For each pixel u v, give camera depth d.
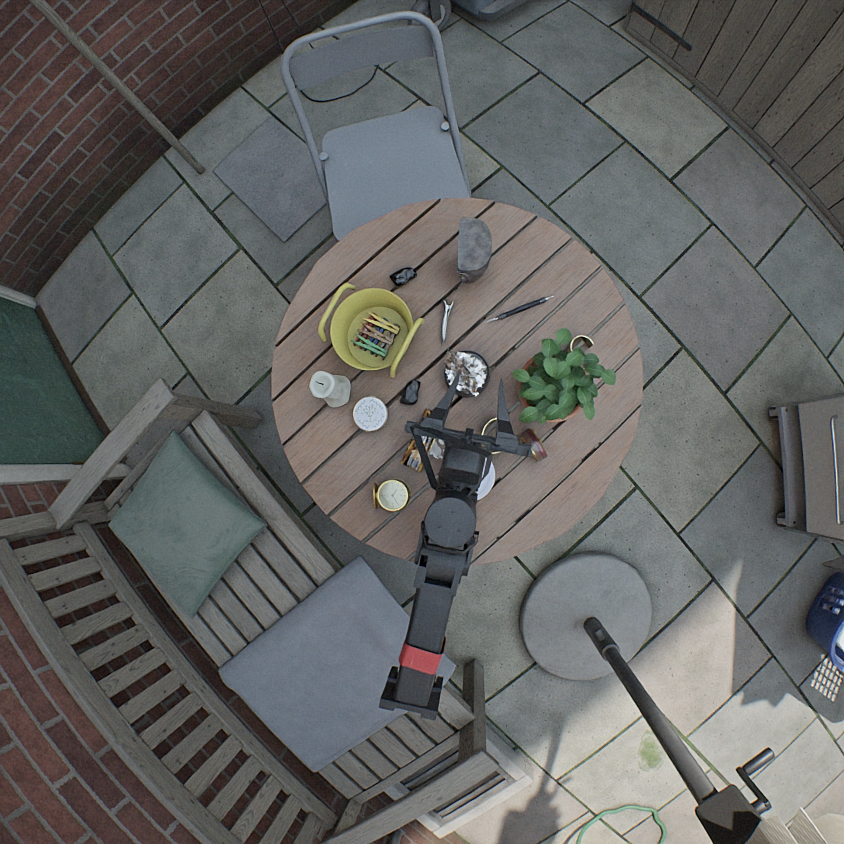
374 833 0.970
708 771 1.444
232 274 1.803
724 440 1.568
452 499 0.606
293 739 1.195
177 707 1.036
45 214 1.647
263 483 1.283
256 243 1.804
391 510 0.920
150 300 1.833
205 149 1.876
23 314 1.776
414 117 1.302
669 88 1.699
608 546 1.580
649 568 1.558
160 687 1.043
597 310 0.942
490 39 1.795
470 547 0.655
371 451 0.962
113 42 1.288
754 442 1.554
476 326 0.981
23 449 1.300
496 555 0.920
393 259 0.992
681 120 1.682
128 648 1.056
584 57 1.747
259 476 1.339
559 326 0.946
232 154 1.845
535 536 0.916
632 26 1.680
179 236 1.846
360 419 0.939
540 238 0.965
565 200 1.699
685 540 1.552
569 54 1.754
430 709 0.658
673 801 1.443
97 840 0.613
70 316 1.876
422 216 1.010
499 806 1.520
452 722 1.167
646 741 1.489
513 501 0.926
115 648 1.021
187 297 1.815
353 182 1.300
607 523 1.588
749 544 1.523
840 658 1.415
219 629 1.251
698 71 1.617
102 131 1.568
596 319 0.940
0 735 0.625
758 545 1.518
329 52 1.067
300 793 1.087
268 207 1.802
